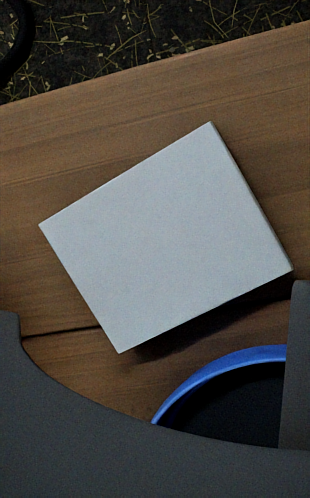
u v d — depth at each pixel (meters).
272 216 0.281
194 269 0.270
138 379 0.322
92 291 0.284
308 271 0.285
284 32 0.256
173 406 0.310
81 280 0.284
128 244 0.273
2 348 0.054
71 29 1.148
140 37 1.125
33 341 0.330
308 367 0.100
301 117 0.265
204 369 0.288
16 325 0.064
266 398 0.304
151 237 0.270
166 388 0.320
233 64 0.264
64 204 0.301
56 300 0.319
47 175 0.299
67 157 0.294
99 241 0.276
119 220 0.271
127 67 1.147
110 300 0.284
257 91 0.266
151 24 1.114
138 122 0.281
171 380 0.318
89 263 0.280
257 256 0.262
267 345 0.295
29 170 0.300
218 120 0.273
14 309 0.326
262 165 0.275
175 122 0.278
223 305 0.300
